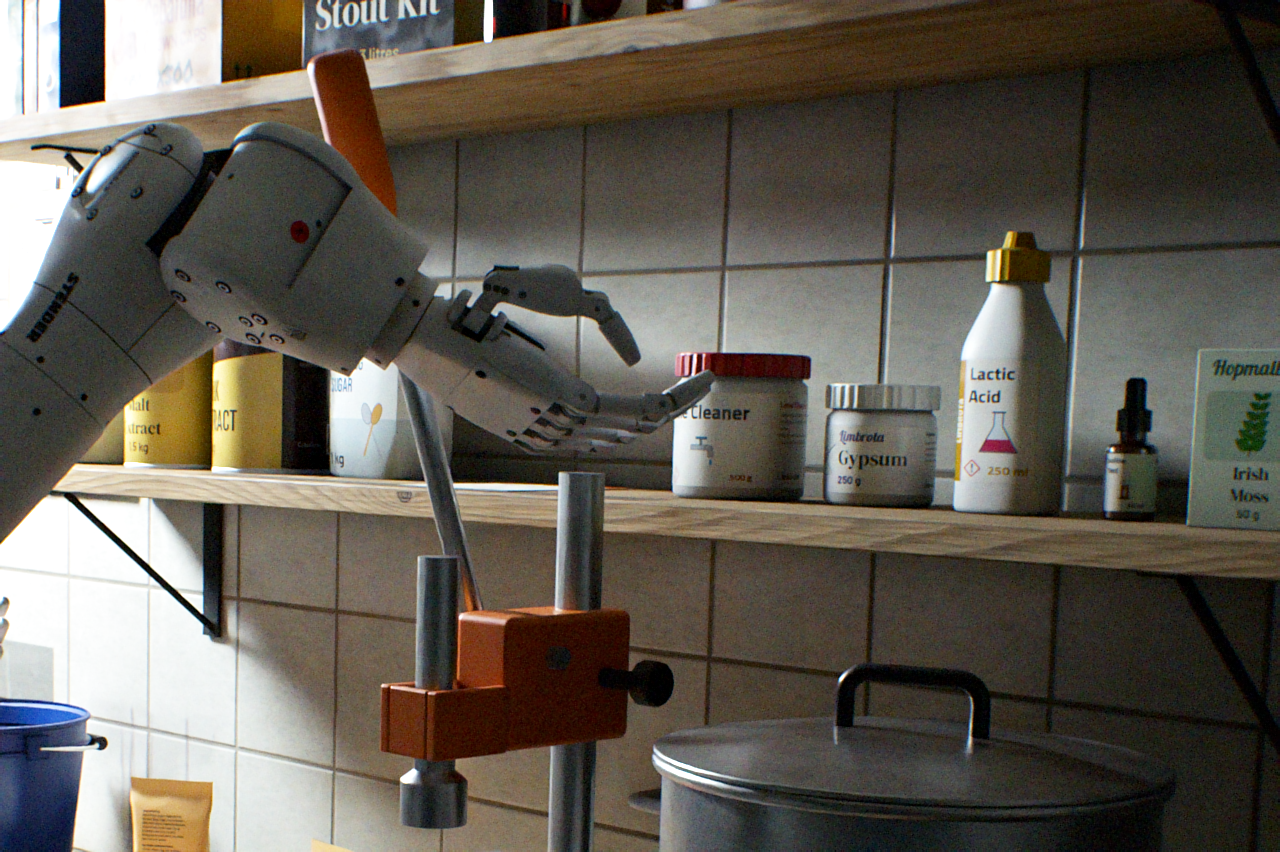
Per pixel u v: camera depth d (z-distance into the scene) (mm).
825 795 974
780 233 1573
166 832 1869
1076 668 1421
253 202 1075
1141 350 1371
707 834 1029
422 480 1729
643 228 1670
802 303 1563
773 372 1431
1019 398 1286
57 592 2315
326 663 1991
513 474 1794
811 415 1565
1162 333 1360
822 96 1524
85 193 1130
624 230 1684
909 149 1487
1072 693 1425
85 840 2309
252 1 1721
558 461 1754
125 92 1836
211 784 1868
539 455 1770
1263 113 1184
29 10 1941
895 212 1499
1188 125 1337
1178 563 1114
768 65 1399
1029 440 1286
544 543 1773
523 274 1079
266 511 2040
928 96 1473
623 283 1689
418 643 1216
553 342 1749
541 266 1083
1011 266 1286
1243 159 1313
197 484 1730
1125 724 1398
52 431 1109
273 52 1737
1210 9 1181
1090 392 1399
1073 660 1422
